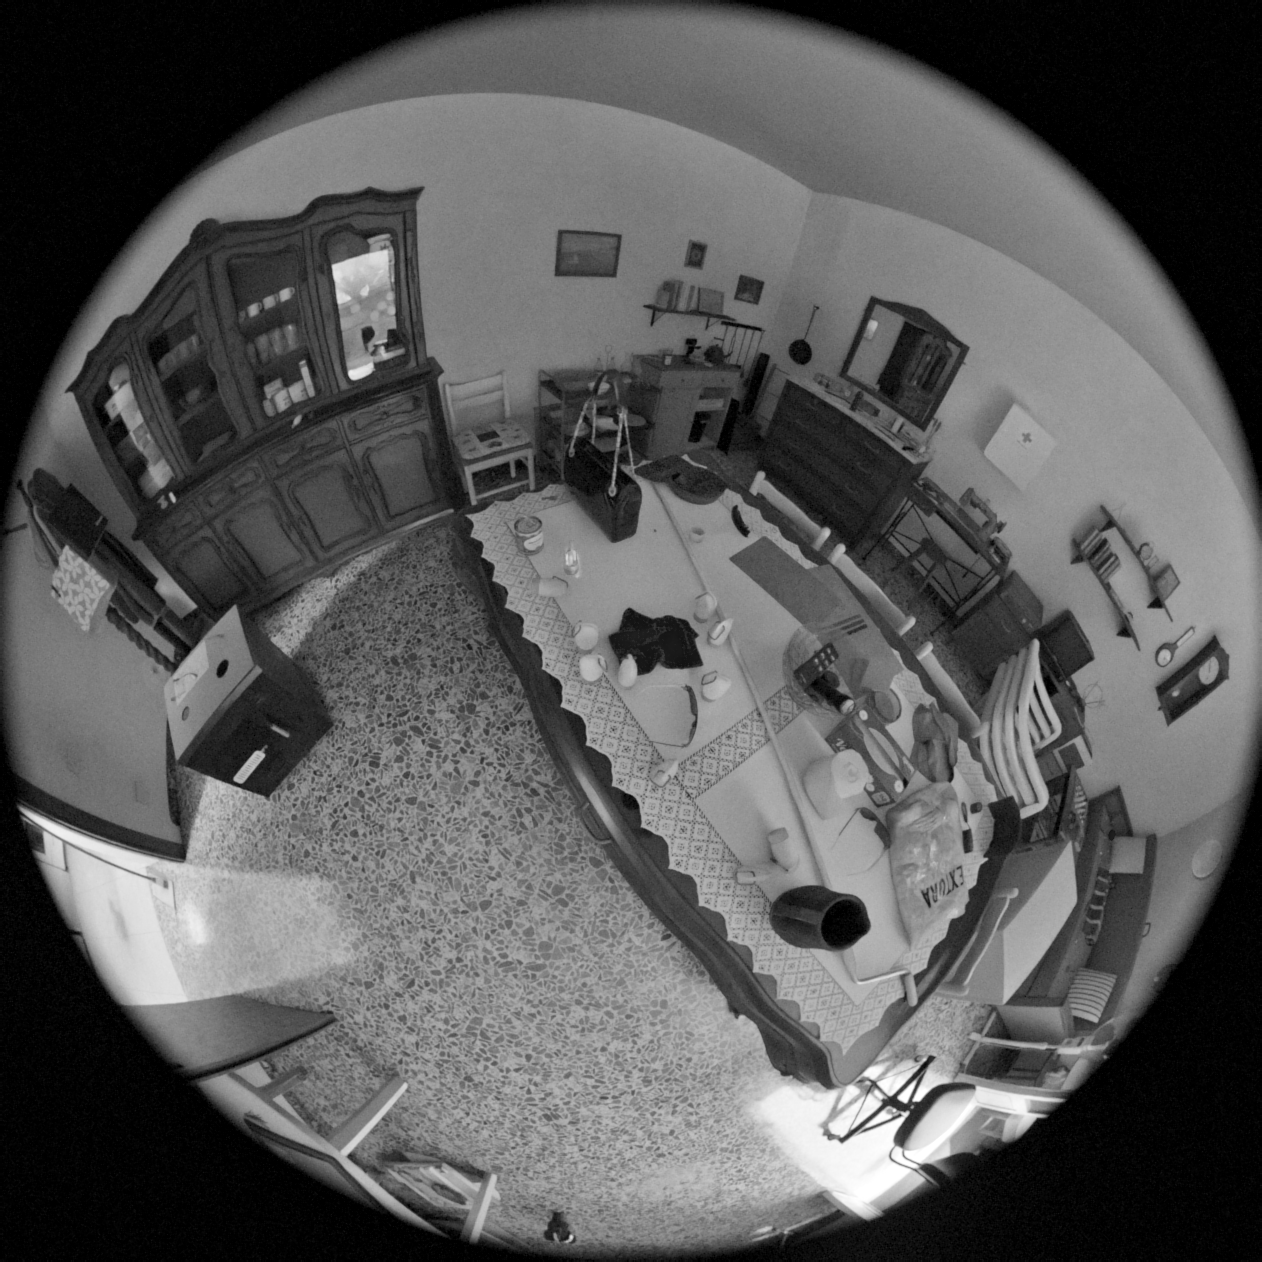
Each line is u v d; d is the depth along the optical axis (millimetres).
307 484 1268
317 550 1555
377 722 1374
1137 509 606
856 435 2014
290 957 638
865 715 741
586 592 920
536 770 1394
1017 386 1090
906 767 674
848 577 1210
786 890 574
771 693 826
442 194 705
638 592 941
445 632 1682
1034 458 1169
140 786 509
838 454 2212
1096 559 971
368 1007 642
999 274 678
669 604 933
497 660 1642
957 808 614
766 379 2844
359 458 1372
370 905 932
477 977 870
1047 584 1444
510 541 989
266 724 915
